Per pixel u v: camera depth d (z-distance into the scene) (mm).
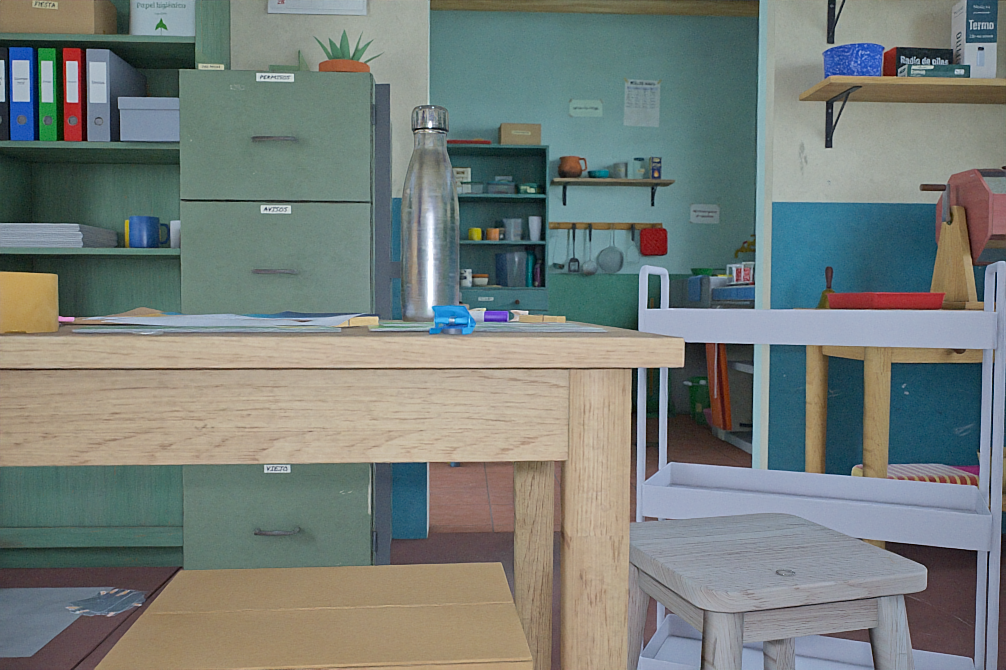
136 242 2450
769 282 2820
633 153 5923
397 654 824
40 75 2385
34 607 2144
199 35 2395
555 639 1959
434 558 2571
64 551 2462
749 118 5952
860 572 997
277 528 2140
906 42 2799
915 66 2590
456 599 977
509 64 5859
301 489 2139
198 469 2125
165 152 2467
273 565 2143
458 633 877
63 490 2414
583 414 714
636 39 5894
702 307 4990
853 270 2818
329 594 992
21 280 696
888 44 2796
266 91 2097
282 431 700
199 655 820
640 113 5914
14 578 2367
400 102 2729
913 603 2206
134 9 2548
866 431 2371
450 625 899
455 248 1045
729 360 4771
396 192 2739
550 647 1172
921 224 2823
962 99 2755
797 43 2782
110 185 2686
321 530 2145
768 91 2835
